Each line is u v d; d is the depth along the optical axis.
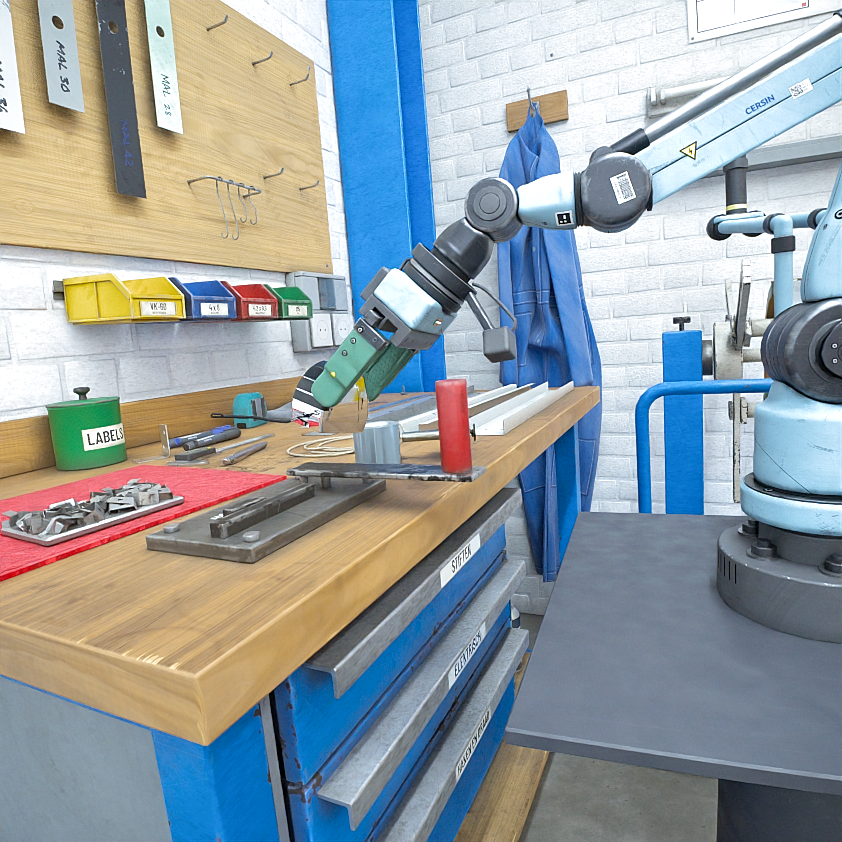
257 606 0.336
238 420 1.146
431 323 0.517
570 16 1.765
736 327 1.277
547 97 1.816
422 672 0.557
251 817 0.368
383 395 1.626
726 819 0.507
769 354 0.465
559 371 1.872
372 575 0.416
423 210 1.761
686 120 0.491
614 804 1.241
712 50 1.622
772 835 0.457
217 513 0.498
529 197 0.475
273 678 0.317
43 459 0.863
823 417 0.413
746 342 1.252
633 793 1.267
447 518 0.542
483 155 1.955
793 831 0.444
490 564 0.769
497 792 1.053
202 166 1.174
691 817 1.186
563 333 1.753
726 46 1.606
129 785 0.466
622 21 1.705
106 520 0.502
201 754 0.338
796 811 0.441
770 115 0.440
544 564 1.922
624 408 1.889
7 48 0.800
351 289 1.726
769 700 0.353
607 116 1.768
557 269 1.741
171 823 0.364
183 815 0.356
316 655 0.403
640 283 1.808
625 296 1.833
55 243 0.895
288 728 0.396
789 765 0.299
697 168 0.462
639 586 0.528
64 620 0.334
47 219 0.883
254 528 0.447
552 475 1.956
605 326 1.872
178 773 0.351
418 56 1.690
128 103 0.985
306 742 0.402
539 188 0.472
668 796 1.248
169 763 0.353
